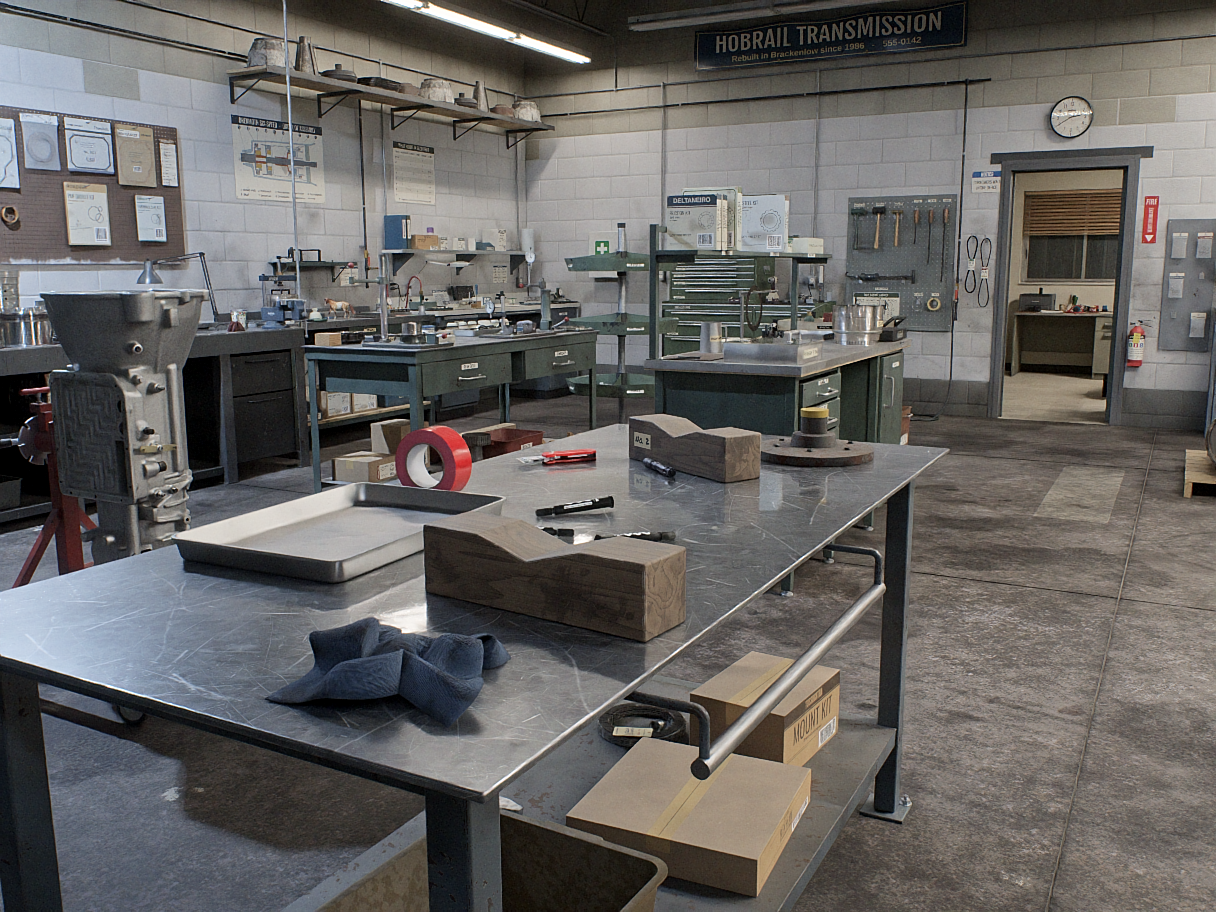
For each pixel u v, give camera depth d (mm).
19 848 1274
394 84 8270
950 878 2209
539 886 1703
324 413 7621
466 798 830
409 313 8508
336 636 1043
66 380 3245
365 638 1032
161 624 1216
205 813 2487
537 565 1220
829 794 2120
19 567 4559
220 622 1222
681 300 9544
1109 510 5535
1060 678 3281
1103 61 8126
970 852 2307
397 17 8880
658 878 1549
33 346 5169
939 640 3624
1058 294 12572
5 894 1303
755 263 9175
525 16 10469
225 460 6299
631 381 7112
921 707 3073
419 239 8993
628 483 2003
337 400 7709
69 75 6354
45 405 3526
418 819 2031
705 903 1757
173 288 7140
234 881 2209
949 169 8792
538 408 9676
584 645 1144
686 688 2661
